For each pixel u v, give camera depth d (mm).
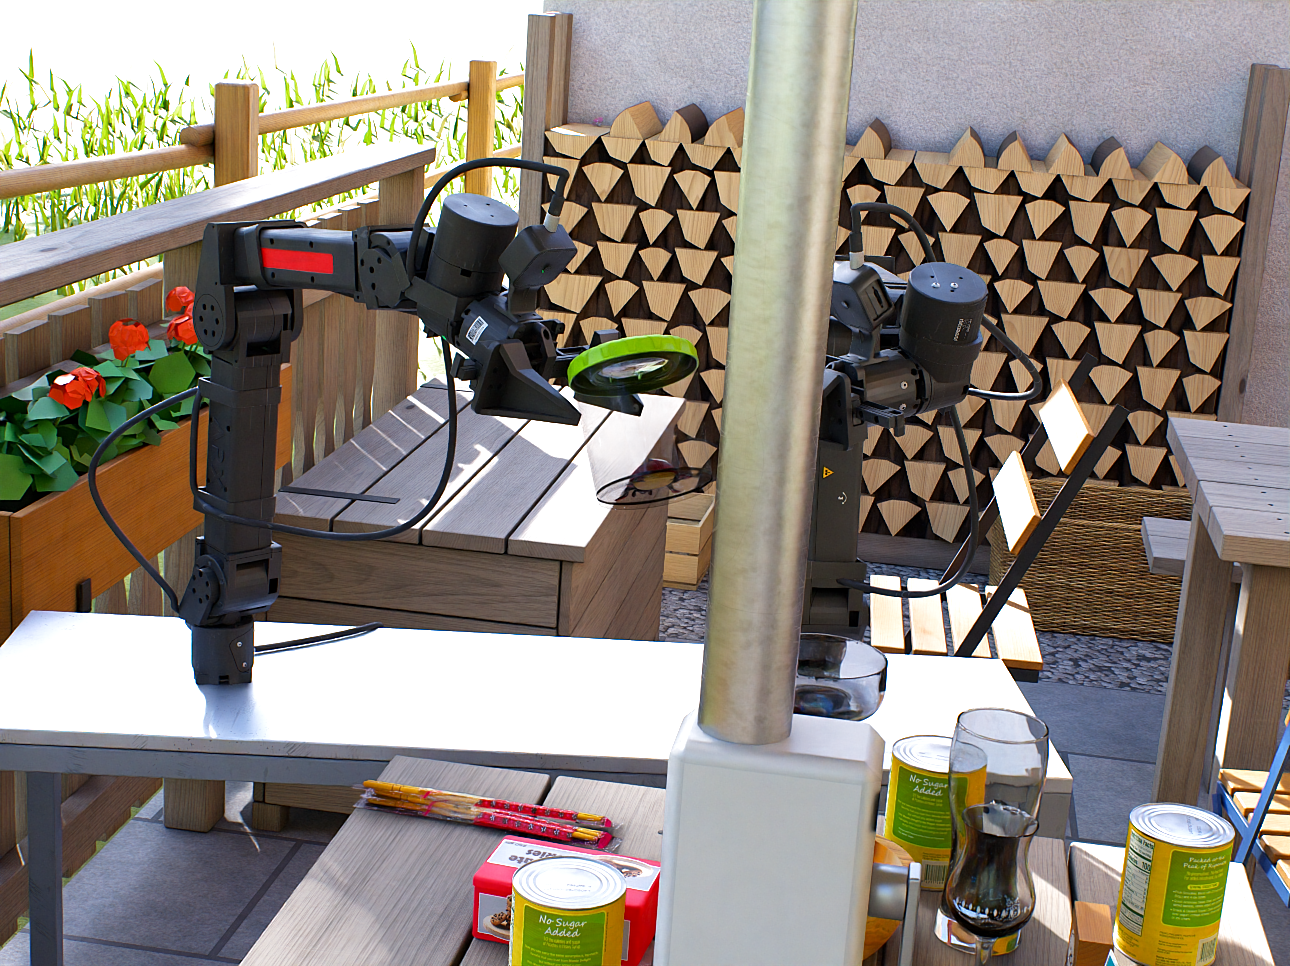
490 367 1458
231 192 3134
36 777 2079
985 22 4854
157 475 2403
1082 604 4458
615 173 4749
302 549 3082
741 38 4959
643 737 1833
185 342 2476
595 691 1939
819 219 775
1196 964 1424
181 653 1965
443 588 3061
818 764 823
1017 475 3092
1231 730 2726
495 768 1696
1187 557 3290
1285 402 4972
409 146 4038
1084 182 4577
